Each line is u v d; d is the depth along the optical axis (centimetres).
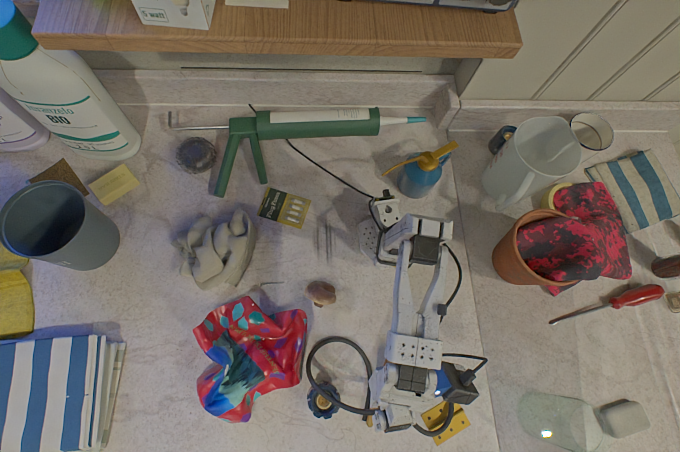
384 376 39.4
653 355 63.6
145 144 70.4
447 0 38.5
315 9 39.3
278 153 71.6
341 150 72.8
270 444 55.2
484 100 69.8
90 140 61.6
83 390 52.2
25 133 64.2
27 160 67.7
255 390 55.7
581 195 69.8
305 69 69.2
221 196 66.6
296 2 39.5
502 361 61.4
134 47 38.0
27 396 51.6
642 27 55.6
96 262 59.9
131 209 65.9
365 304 63.0
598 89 69.2
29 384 52.1
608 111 72.0
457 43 39.2
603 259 56.2
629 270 63.1
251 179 69.4
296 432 55.9
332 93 72.5
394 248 51.2
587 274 54.1
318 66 68.8
